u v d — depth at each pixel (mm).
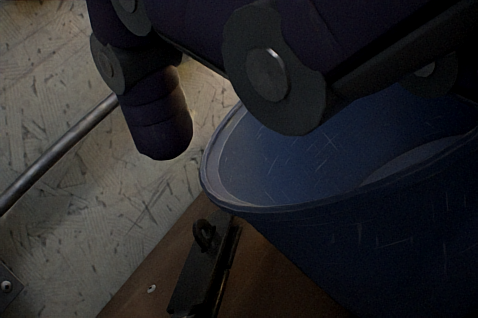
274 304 222
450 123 234
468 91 85
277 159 231
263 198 206
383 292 141
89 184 338
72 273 319
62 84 330
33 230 303
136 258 357
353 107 249
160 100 116
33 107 312
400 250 122
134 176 365
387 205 110
